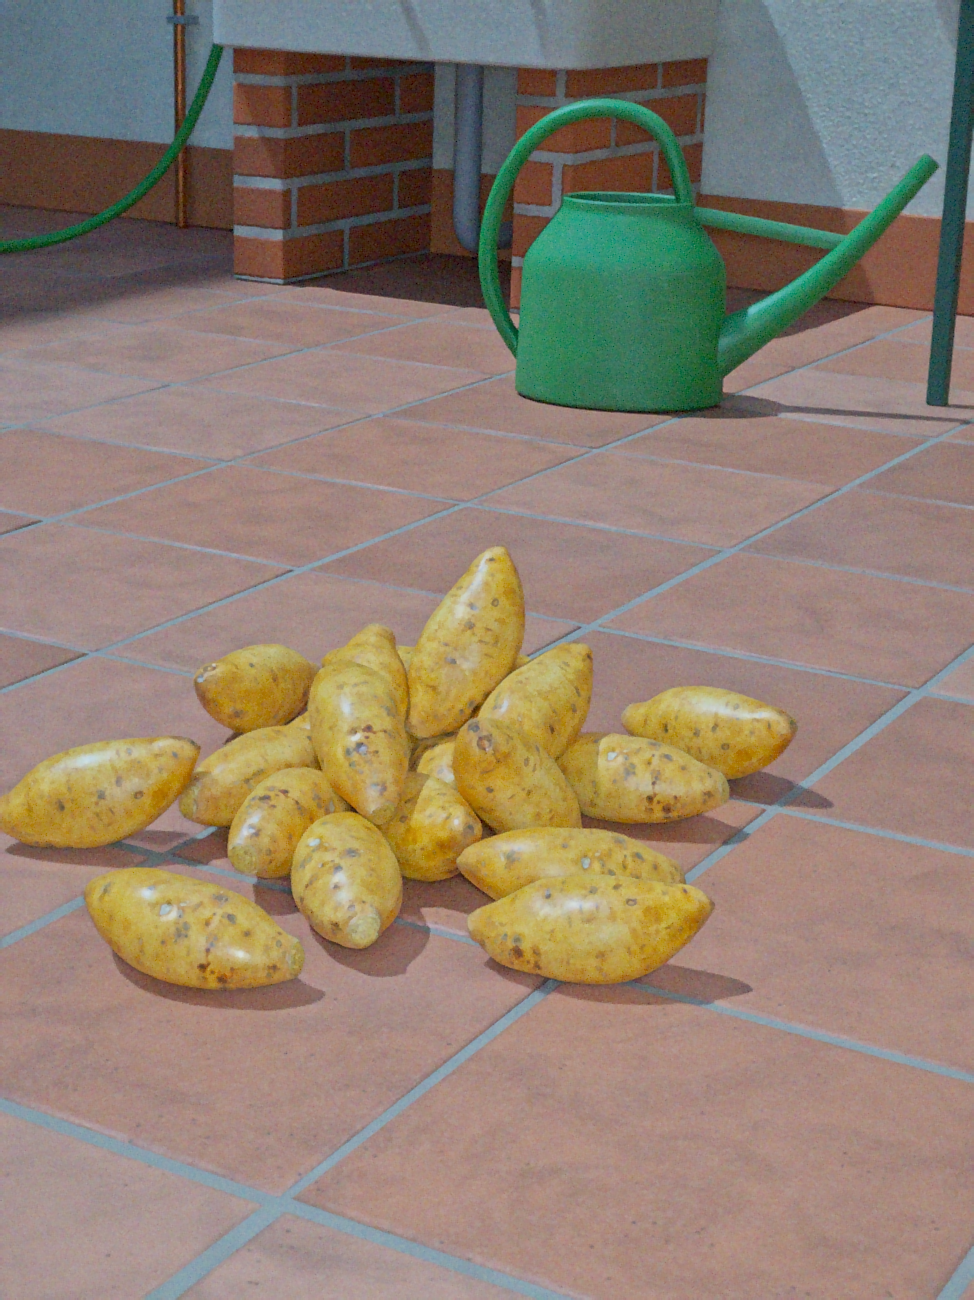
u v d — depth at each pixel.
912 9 2.871
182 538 1.816
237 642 1.567
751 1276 0.860
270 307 2.840
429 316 2.812
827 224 2.993
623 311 2.277
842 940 1.144
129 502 1.916
